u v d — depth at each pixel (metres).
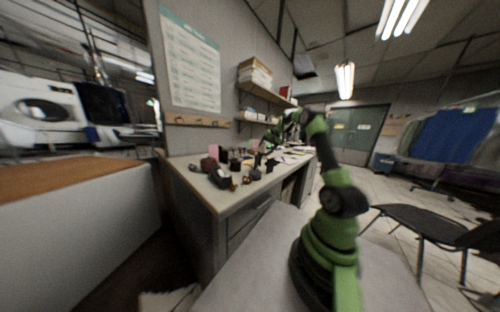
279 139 0.573
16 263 0.514
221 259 0.440
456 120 1.476
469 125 1.429
